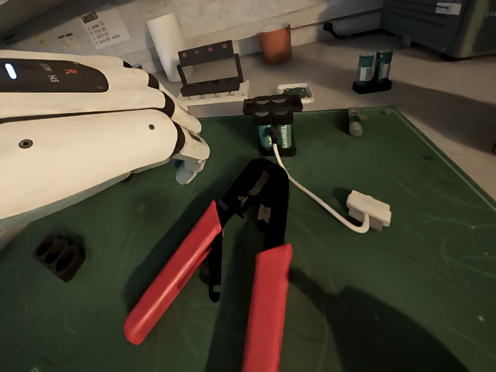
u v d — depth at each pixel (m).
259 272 0.140
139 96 0.078
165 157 0.069
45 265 0.198
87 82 0.071
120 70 0.092
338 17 0.518
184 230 0.200
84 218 0.252
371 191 0.181
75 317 0.163
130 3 0.693
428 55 0.349
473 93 0.247
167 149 0.068
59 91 0.059
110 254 0.201
